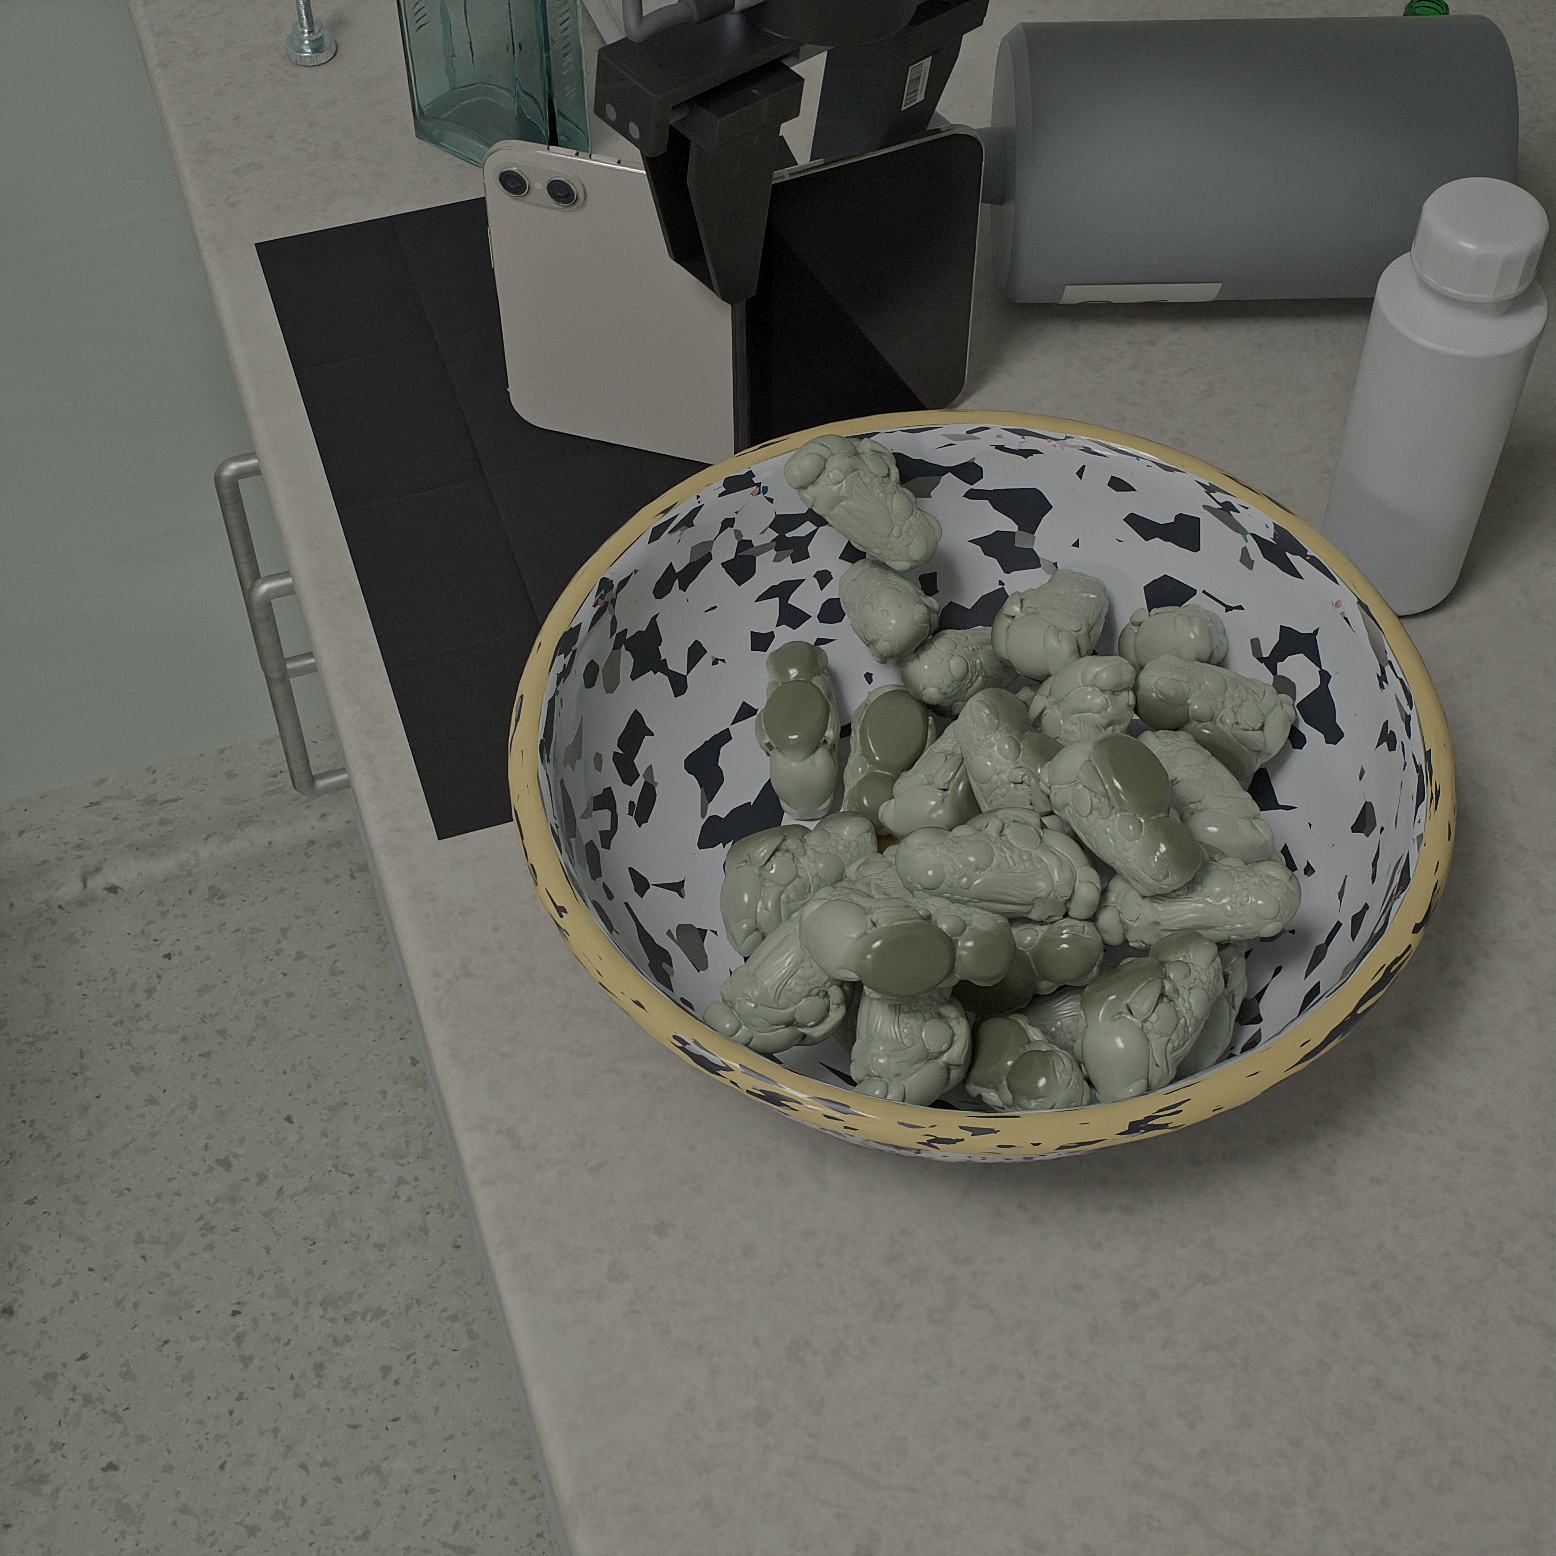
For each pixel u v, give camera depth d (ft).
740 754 2.486
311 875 6.080
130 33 4.408
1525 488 2.759
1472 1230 2.179
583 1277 2.150
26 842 5.920
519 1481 5.104
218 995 5.858
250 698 5.804
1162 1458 2.047
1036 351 2.903
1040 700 2.328
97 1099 5.679
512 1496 5.084
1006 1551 1.997
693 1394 2.082
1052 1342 2.111
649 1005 2.016
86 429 5.046
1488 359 2.324
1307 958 2.265
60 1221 5.483
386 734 2.536
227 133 3.163
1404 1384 2.088
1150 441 2.431
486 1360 5.272
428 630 2.625
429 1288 5.378
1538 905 2.400
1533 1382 2.089
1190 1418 2.068
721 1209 2.191
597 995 2.334
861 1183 2.208
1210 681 2.314
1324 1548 1.999
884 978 2.002
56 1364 5.269
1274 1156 2.225
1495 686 2.576
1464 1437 2.059
